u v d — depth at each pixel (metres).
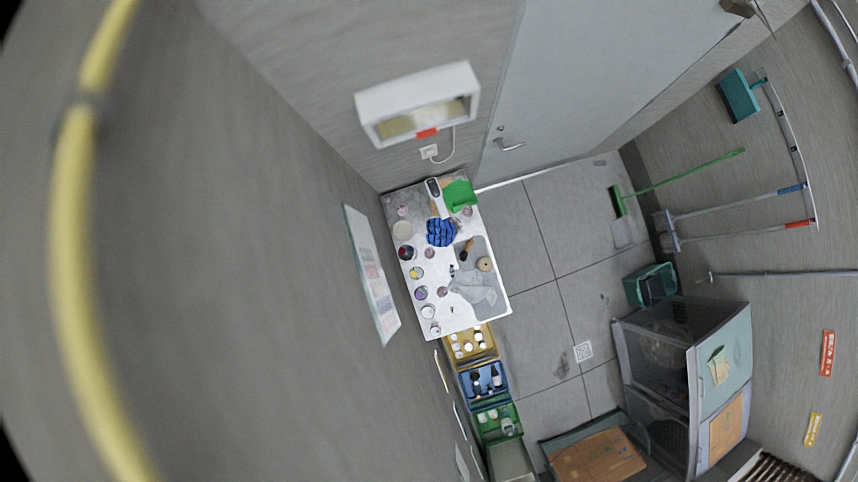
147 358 0.137
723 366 1.156
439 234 1.497
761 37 0.626
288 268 0.433
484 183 2.179
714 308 1.610
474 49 0.651
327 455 0.320
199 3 0.250
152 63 0.180
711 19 0.572
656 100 1.320
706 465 1.108
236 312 0.277
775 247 0.992
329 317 0.523
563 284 2.279
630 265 2.287
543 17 0.575
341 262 0.693
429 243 1.513
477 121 1.088
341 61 0.549
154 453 0.099
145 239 0.170
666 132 1.706
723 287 1.494
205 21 0.278
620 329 2.125
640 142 2.041
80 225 0.080
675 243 1.912
